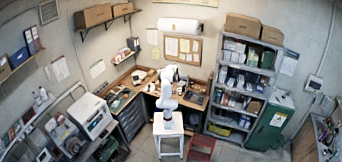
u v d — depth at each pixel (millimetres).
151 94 2305
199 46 2138
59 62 1385
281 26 1428
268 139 1979
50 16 1031
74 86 1675
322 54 1254
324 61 1278
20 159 751
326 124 1504
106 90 2317
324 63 1291
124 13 1858
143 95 2447
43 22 983
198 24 1832
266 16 1462
